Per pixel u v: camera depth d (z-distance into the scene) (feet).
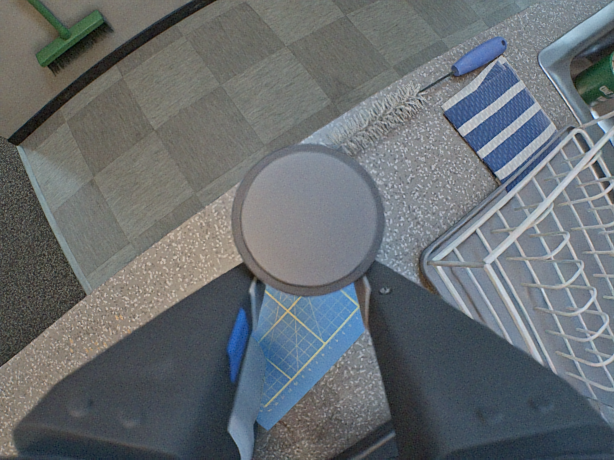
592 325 1.195
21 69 3.148
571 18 1.339
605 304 1.206
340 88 4.352
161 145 4.183
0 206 4.000
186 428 0.170
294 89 4.321
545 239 1.209
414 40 4.476
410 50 4.457
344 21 4.446
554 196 0.804
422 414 0.181
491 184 1.231
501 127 1.230
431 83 1.253
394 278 0.379
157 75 4.258
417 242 1.198
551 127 1.226
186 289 1.148
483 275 1.183
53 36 3.100
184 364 0.225
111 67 4.240
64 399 0.174
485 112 1.229
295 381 1.131
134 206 4.106
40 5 2.589
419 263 1.193
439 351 0.234
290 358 1.137
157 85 4.246
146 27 4.042
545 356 1.090
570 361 1.178
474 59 1.205
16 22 2.685
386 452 1.023
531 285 1.035
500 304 1.179
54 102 3.976
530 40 1.307
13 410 1.067
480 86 1.247
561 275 1.111
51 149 4.107
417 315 0.291
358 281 0.425
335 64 4.379
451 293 1.091
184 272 1.153
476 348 0.232
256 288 0.386
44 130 4.122
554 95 1.288
